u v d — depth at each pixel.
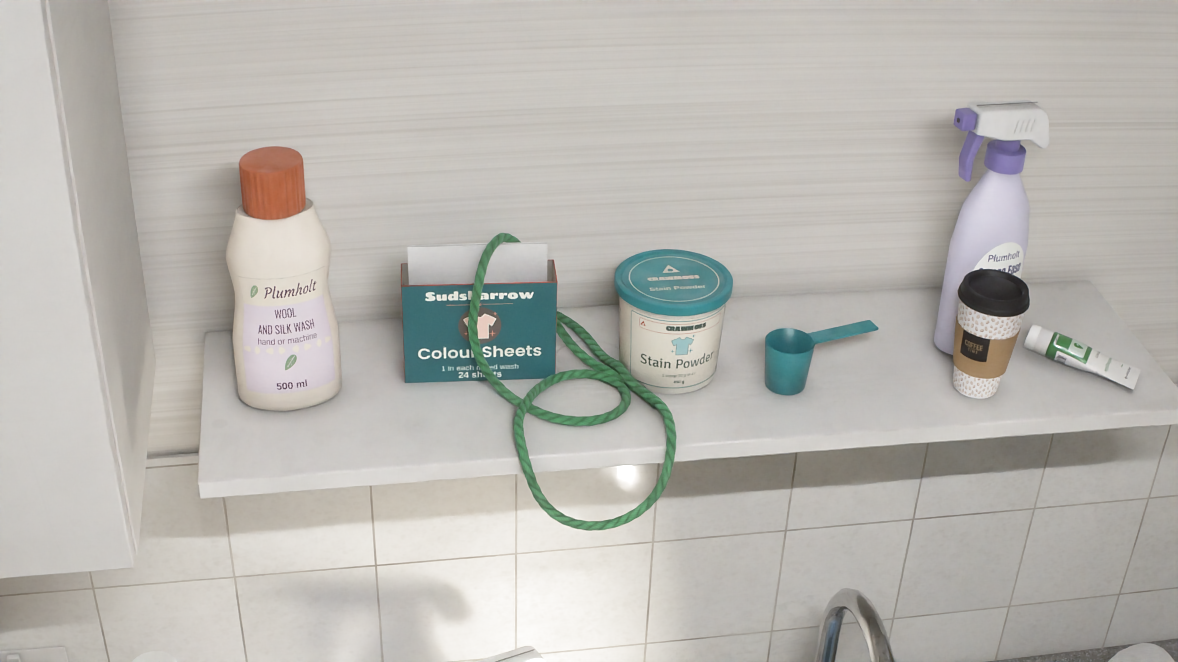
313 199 1.401
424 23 1.319
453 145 1.394
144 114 1.321
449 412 1.365
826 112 1.439
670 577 1.745
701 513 1.697
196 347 1.470
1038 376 1.449
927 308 1.541
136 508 1.254
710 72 1.394
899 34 1.402
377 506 1.614
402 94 1.355
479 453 1.318
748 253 1.518
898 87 1.435
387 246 1.443
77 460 1.155
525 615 1.741
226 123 1.341
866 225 1.521
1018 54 1.434
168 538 1.590
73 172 1.038
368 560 1.655
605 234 1.477
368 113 1.360
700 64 1.388
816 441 1.362
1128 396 1.429
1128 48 1.449
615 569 1.724
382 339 1.456
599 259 1.492
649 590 1.751
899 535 1.769
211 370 1.405
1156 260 1.608
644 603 1.762
